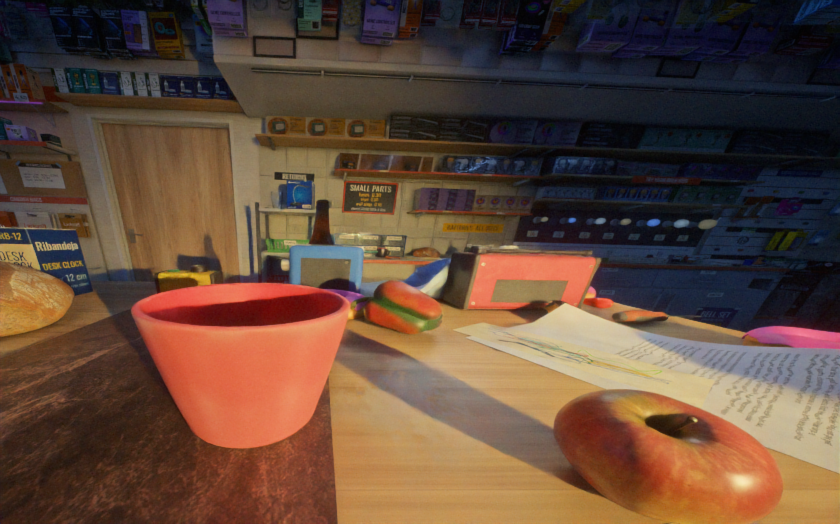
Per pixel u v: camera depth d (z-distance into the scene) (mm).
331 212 2204
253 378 114
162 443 146
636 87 1438
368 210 2204
